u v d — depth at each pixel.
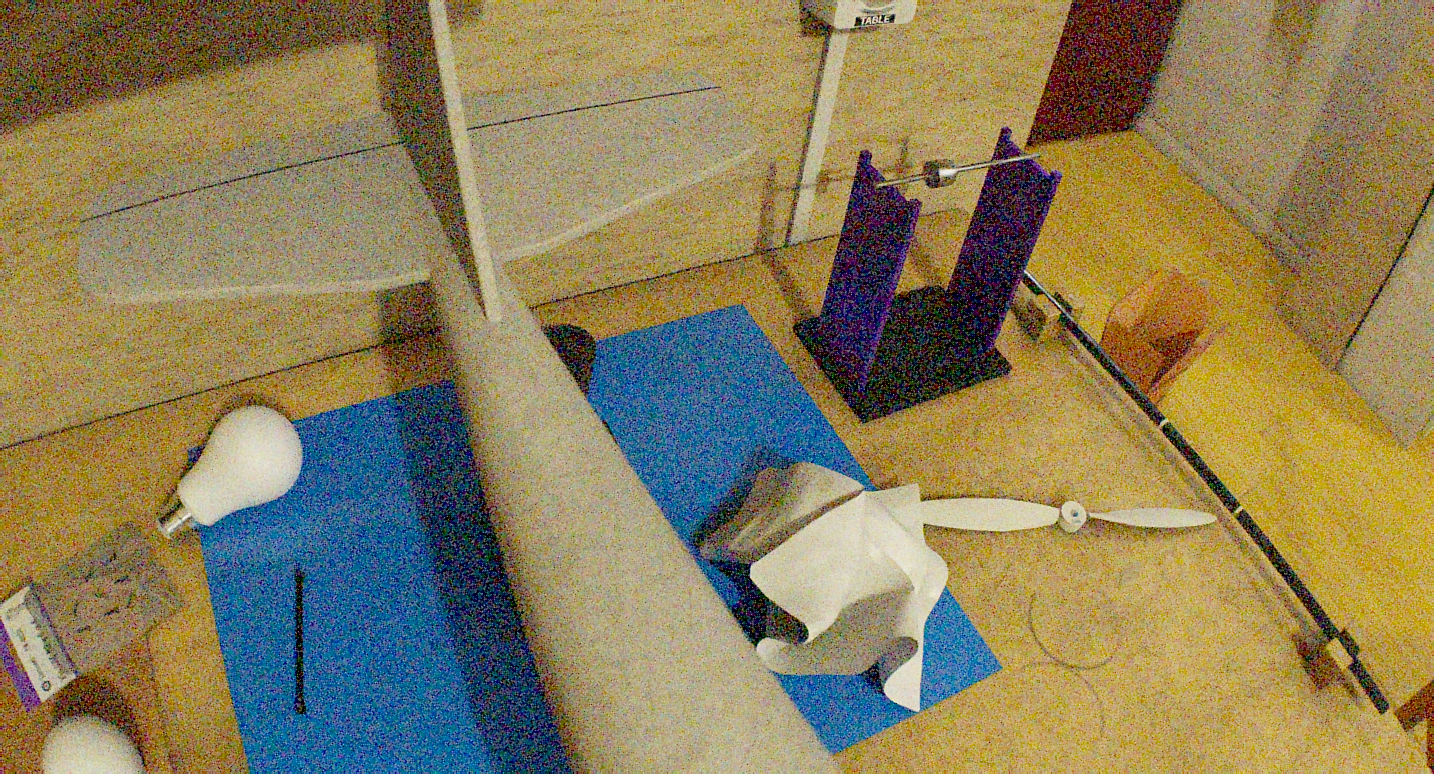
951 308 0.744
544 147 0.513
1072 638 0.551
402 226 0.455
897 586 0.518
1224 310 2.127
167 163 0.509
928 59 0.733
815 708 0.507
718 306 0.734
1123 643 0.550
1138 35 2.401
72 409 0.584
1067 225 2.289
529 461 0.349
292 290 0.421
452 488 0.588
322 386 0.637
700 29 0.622
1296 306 2.074
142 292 0.406
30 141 0.450
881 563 0.525
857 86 0.721
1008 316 0.762
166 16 0.449
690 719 0.277
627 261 0.741
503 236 0.457
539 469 0.346
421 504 0.577
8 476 0.543
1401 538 1.648
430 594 0.533
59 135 0.458
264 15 0.480
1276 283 2.243
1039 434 0.672
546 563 0.321
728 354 0.697
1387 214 1.750
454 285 0.420
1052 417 0.685
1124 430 0.683
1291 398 1.927
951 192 0.862
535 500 0.337
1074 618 0.562
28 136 0.447
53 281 0.516
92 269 0.413
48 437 0.572
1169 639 0.553
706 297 0.740
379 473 0.590
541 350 0.394
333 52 0.516
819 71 0.691
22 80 0.423
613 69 0.615
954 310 0.741
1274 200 2.303
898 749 0.494
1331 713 0.510
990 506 0.607
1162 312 1.481
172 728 0.448
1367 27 1.843
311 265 0.430
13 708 0.427
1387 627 1.481
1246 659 0.543
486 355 0.388
